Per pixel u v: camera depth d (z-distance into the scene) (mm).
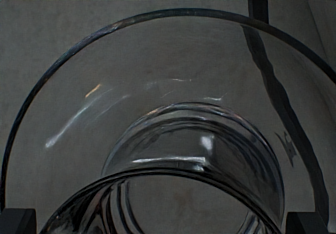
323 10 476
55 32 427
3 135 418
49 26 426
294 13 484
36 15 423
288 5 482
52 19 426
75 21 431
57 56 428
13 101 419
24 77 421
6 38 417
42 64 425
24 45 421
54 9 427
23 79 421
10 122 419
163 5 451
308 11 488
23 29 421
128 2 443
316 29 490
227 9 467
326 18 477
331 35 479
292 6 484
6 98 418
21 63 421
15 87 420
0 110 417
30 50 422
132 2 444
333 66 490
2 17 416
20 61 420
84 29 433
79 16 432
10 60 418
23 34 421
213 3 463
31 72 423
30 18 422
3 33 417
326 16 476
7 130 418
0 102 417
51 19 426
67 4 429
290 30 483
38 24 424
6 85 418
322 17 480
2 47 417
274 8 479
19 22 420
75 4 431
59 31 428
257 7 310
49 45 426
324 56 493
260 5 309
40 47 424
